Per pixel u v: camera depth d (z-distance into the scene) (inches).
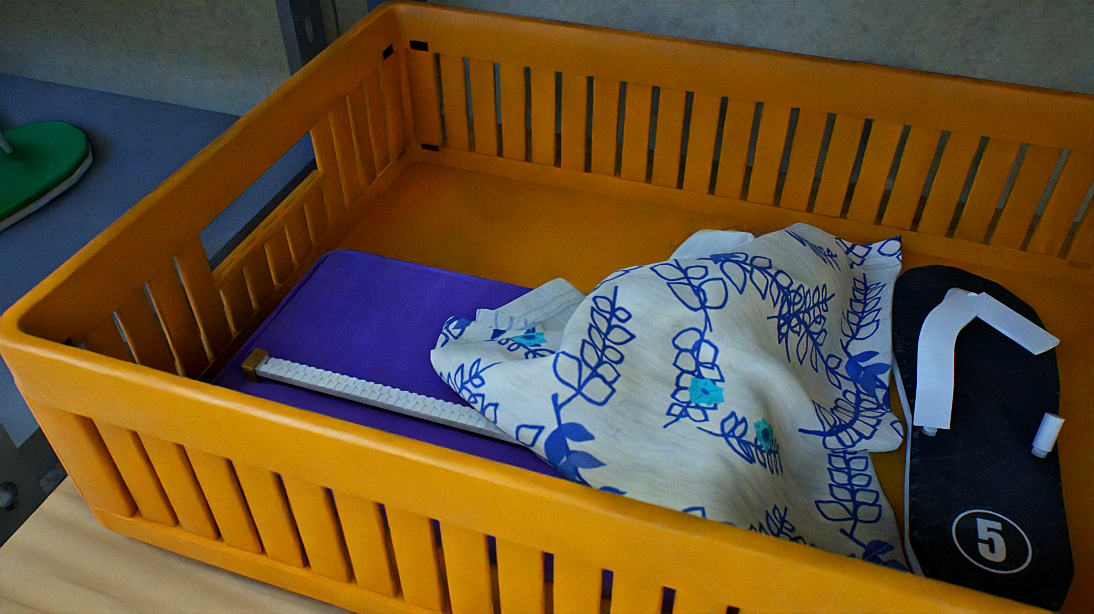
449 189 22.30
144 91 31.44
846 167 19.54
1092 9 20.08
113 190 26.00
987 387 16.30
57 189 25.68
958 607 8.89
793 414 14.83
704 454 12.93
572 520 10.07
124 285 14.09
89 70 31.67
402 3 20.55
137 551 14.86
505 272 19.76
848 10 21.84
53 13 30.48
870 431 15.42
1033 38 20.87
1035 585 13.20
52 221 24.82
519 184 22.47
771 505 13.31
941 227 19.72
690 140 20.38
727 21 23.01
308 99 18.02
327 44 26.52
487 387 13.40
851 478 15.17
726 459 12.99
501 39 20.27
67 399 12.18
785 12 22.38
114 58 30.90
